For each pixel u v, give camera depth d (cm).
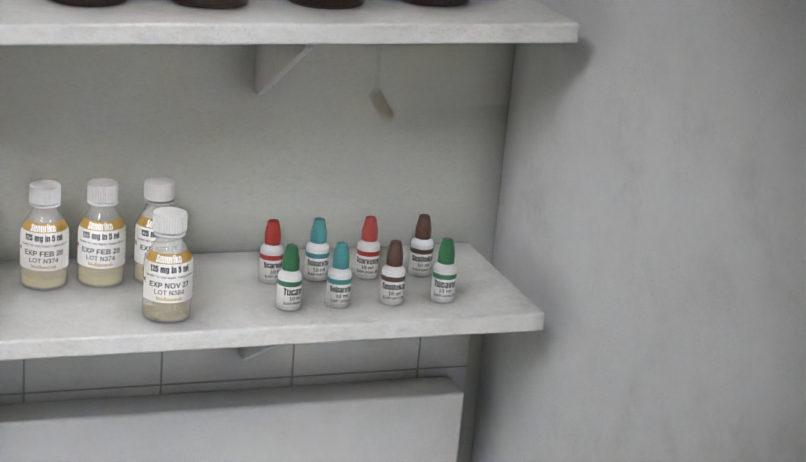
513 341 191.4
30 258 171.4
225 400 188.8
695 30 150.8
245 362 191.2
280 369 192.7
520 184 187.9
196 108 180.3
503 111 190.5
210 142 182.0
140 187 181.5
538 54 182.2
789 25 136.7
